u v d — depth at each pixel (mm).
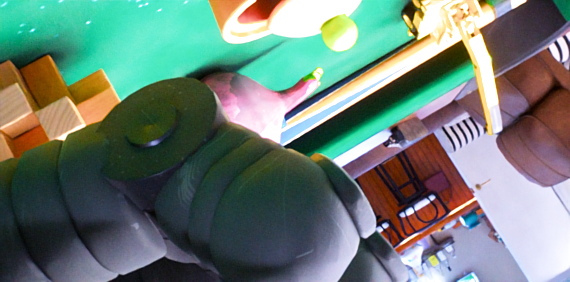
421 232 7651
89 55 410
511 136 3016
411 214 7877
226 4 332
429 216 7875
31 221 104
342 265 94
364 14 622
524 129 2882
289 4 338
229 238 93
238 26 355
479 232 9271
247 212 92
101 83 379
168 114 105
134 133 105
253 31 369
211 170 97
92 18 374
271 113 528
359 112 899
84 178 104
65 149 108
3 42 348
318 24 350
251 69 590
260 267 91
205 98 106
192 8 428
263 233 90
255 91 525
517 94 2813
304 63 657
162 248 110
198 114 104
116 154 104
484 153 7426
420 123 993
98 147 106
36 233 104
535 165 2999
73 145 108
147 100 110
